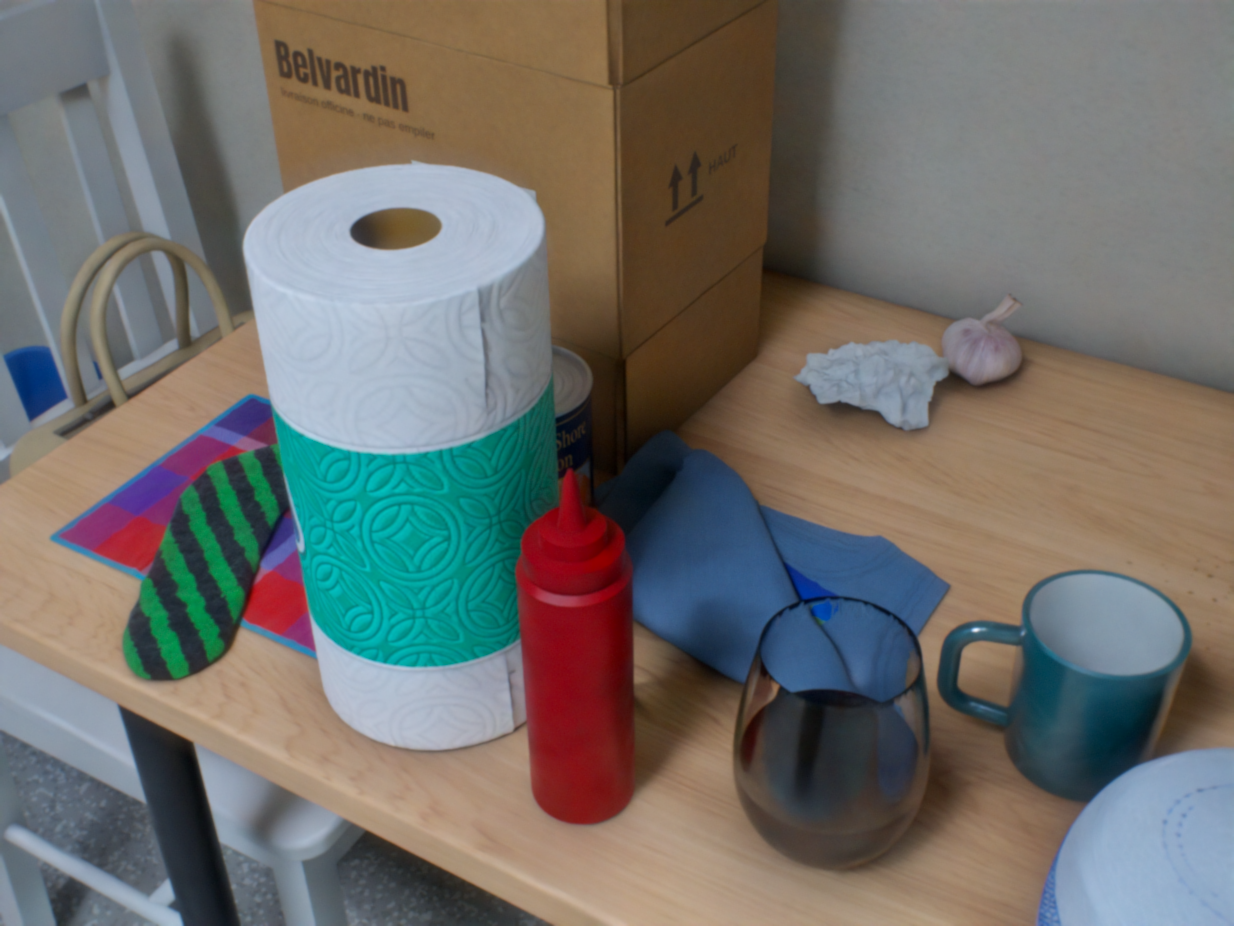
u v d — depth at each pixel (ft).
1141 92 3.325
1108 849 2.201
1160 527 3.163
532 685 2.395
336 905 3.977
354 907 5.376
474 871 2.536
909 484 3.298
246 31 4.675
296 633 2.940
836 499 3.259
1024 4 3.359
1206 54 3.212
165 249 3.983
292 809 3.818
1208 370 3.583
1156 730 2.490
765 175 3.431
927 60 3.547
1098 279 3.609
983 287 3.783
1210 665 2.833
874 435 3.448
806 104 3.777
